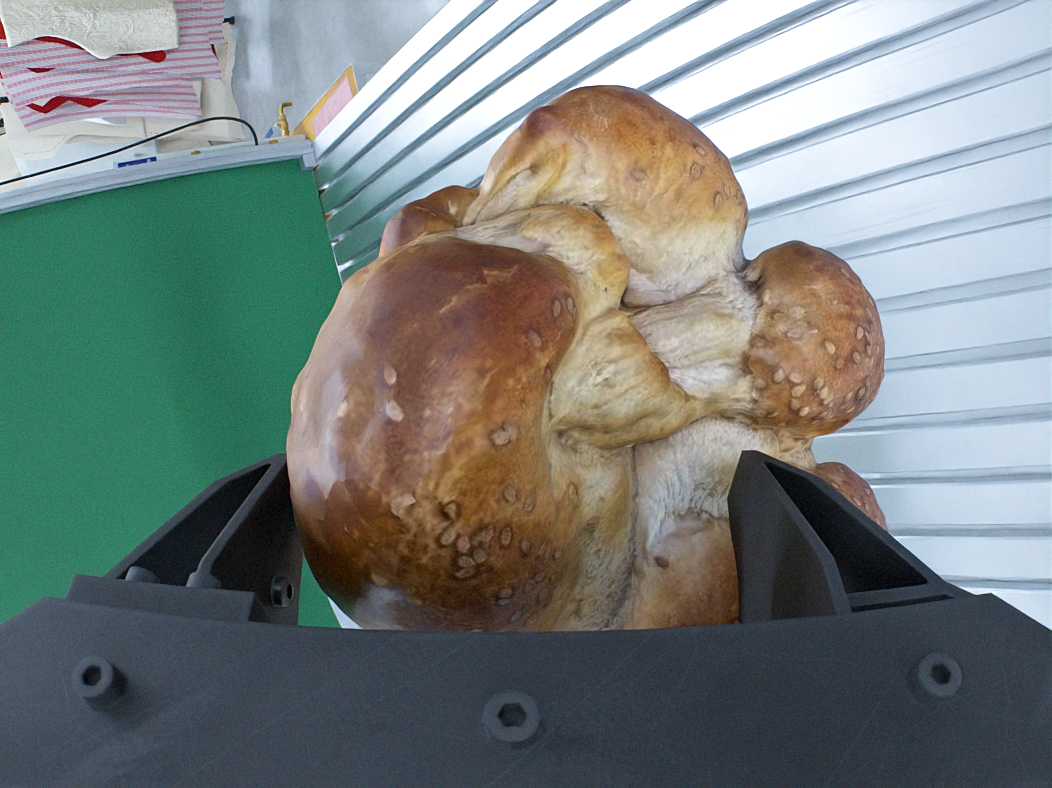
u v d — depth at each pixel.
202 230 0.808
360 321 0.102
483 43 0.580
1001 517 0.349
